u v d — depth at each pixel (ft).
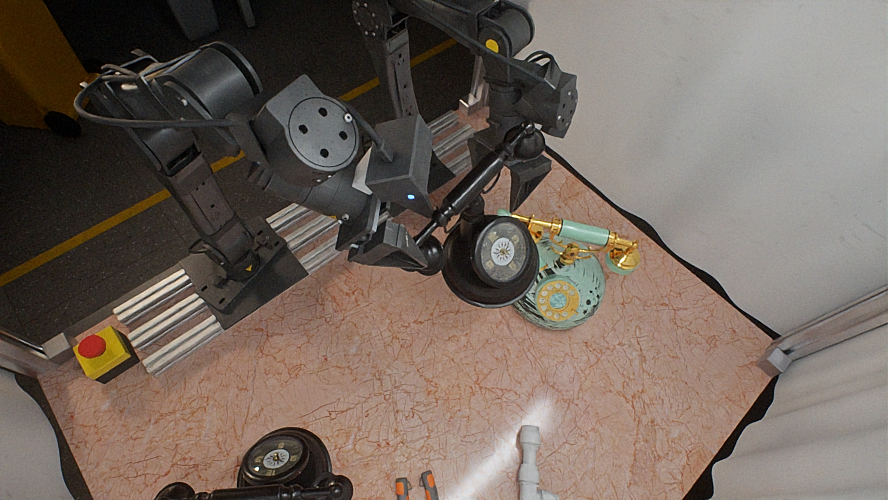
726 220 2.957
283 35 8.371
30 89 6.270
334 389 2.795
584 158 3.634
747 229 2.908
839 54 2.082
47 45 6.382
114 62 7.758
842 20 2.019
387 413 2.745
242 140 1.196
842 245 2.491
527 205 3.572
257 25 8.465
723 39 2.383
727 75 2.475
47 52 6.398
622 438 2.757
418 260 1.622
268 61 8.004
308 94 1.127
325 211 1.448
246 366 2.830
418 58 8.284
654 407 2.860
